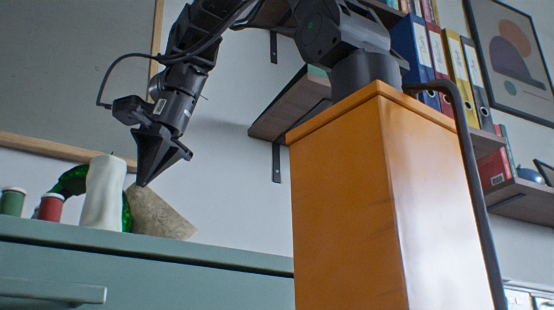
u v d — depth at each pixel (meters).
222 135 1.307
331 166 0.418
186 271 0.651
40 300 0.560
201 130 1.283
